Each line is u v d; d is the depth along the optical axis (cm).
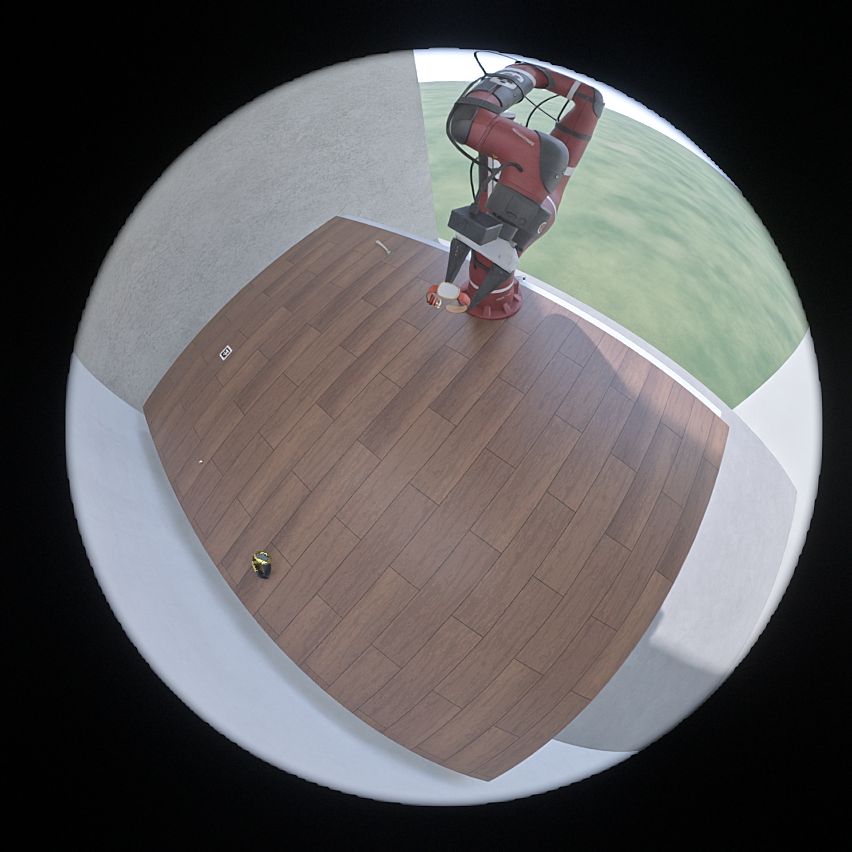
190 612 51.9
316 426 82.8
